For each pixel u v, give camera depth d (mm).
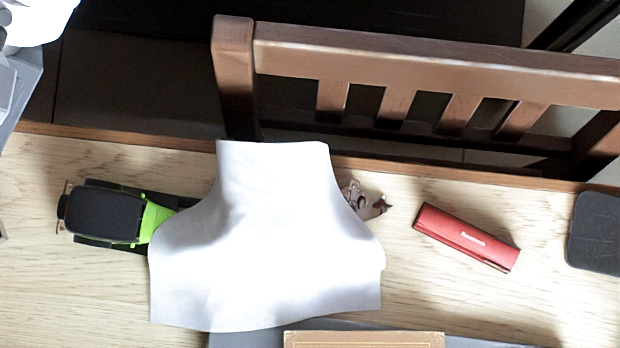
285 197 1126
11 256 1235
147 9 1712
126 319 1231
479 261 1237
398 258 1237
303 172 1128
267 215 1125
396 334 1192
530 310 1234
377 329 1211
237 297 1207
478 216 1241
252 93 1188
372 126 1348
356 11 1714
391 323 1232
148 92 1932
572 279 1237
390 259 1237
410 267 1236
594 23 1349
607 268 1229
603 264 1229
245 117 1277
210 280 1205
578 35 1428
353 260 1164
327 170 1179
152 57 1936
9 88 776
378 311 1233
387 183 1242
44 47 1937
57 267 1234
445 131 1327
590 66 1063
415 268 1236
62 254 1235
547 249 1239
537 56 1064
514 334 1232
